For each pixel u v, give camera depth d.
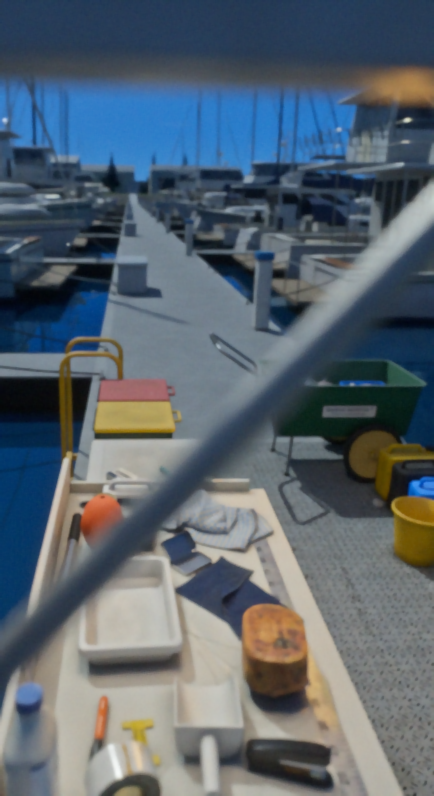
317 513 3.571
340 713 1.091
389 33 0.211
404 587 2.899
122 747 0.893
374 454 3.886
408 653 2.478
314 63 0.213
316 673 1.179
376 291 0.251
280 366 0.261
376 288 0.251
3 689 0.295
